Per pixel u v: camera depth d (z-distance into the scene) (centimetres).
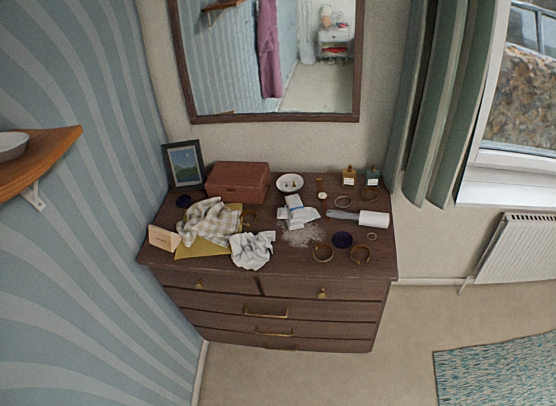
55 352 58.0
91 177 75.1
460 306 185.3
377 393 150.4
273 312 121.7
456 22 68.4
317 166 133.6
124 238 95.3
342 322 126.1
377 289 105.9
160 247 103.9
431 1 80.6
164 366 115.3
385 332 175.1
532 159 133.3
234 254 102.5
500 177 138.0
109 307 82.9
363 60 100.0
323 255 104.3
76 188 67.9
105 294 81.5
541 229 141.6
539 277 174.1
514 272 169.5
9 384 51.3
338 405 145.9
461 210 149.1
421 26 73.6
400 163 109.6
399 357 164.4
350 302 113.0
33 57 52.2
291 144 126.0
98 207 79.7
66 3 58.0
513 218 139.9
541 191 132.4
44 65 53.9
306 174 132.0
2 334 49.4
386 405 145.5
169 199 121.6
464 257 176.4
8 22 49.8
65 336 60.8
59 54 56.6
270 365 160.5
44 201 56.0
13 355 51.0
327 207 119.2
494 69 104.4
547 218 140.1
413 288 195.0
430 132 96.0
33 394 54.6
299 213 107.5
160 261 100.6
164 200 121.3
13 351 51.0
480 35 70.8
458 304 186.3
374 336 139.8
